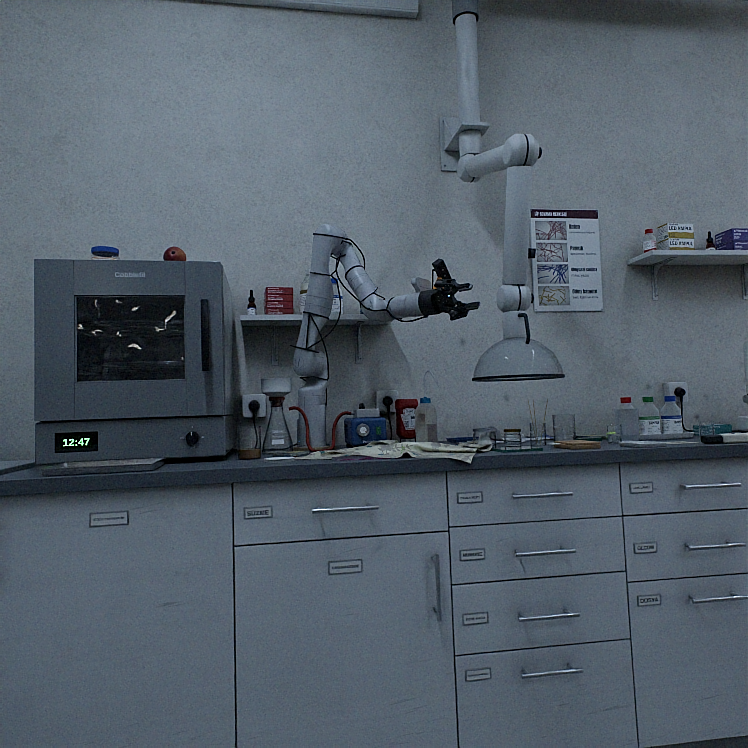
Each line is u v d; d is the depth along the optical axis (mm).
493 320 2435
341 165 2370
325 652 1532
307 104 2363
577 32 2576
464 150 2262
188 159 2274
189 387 1714
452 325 2405
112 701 1444
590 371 2490
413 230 2402
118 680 1449
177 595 1482
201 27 2313
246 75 2330
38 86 2202
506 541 1629
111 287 1697
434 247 2413
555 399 2457
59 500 1452
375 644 1554
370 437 1998
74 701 1431
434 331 2391
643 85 2613
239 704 1490
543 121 2525
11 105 2183
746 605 1733
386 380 2346
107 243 2207
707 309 2597
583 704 1635
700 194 2626
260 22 2352
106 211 2213
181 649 1476
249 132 2318
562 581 1648
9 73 2189
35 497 1444
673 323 2566
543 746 1610
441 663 1579
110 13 2261
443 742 1567
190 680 1475
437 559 1550
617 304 2529
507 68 2513
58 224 2183
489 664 1600
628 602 1677
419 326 2382
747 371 2296
